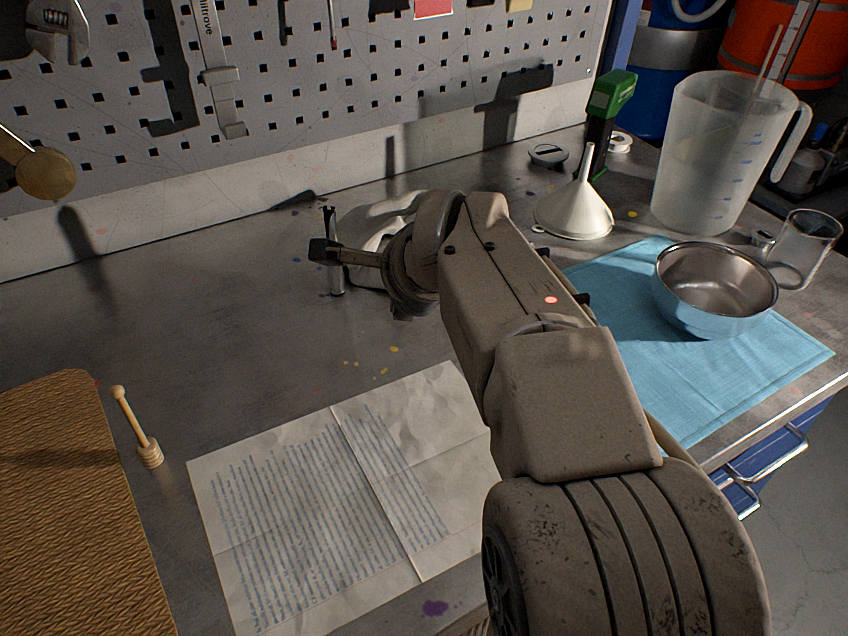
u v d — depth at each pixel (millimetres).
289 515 550
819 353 721
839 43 1996
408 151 972
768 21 2017
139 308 742
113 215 787
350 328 728
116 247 815
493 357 235
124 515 542
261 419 627
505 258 297
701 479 191
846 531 1513
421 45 843
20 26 601
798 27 1971
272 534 537
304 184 908
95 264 800
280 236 858
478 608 499
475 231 327
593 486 191
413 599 501
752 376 691
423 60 859
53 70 637
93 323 721
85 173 716
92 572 505
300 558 522
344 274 801
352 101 840
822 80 2079
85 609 484
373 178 969
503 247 308
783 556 1460
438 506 561
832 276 831
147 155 740
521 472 209
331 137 857
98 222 782
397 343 712
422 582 510
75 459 582
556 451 198
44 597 489
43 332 707
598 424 204
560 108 1092
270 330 721
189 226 852
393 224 810
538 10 910
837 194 2100
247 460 590
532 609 168
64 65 640
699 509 182
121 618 480
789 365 705
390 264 449
